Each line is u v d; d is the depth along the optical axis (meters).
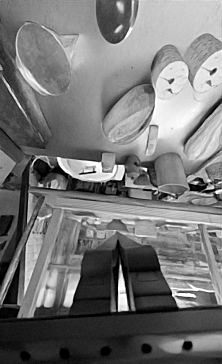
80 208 0.384
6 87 0.194
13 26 0.175
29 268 1.389
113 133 0.252
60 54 0.152
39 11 0.161
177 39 0.172
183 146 0.357
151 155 0.407
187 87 0.223
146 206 0.406
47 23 0.169
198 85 0.161
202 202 1.433
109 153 0.409
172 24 0.161
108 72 0.213
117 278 0.089
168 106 0.257
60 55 0.153
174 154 0.378
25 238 0.327
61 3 0.154
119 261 0.106
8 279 0.282
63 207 0.381
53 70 0.164
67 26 0.170
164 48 0.173
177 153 0.385
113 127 0.237
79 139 0.369
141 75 0.213
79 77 0.224
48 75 0.168
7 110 0.231
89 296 0.050
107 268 0.062
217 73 0.148
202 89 0.165
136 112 0.211
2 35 0.174
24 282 1.245
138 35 0.172
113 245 0.093
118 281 0.087
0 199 2.275
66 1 0.152
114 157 0.404
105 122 0.250
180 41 0.173
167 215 0.400
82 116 0.297
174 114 0.272
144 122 0.238
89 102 0.264
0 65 0.174
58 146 0.408
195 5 0.146
